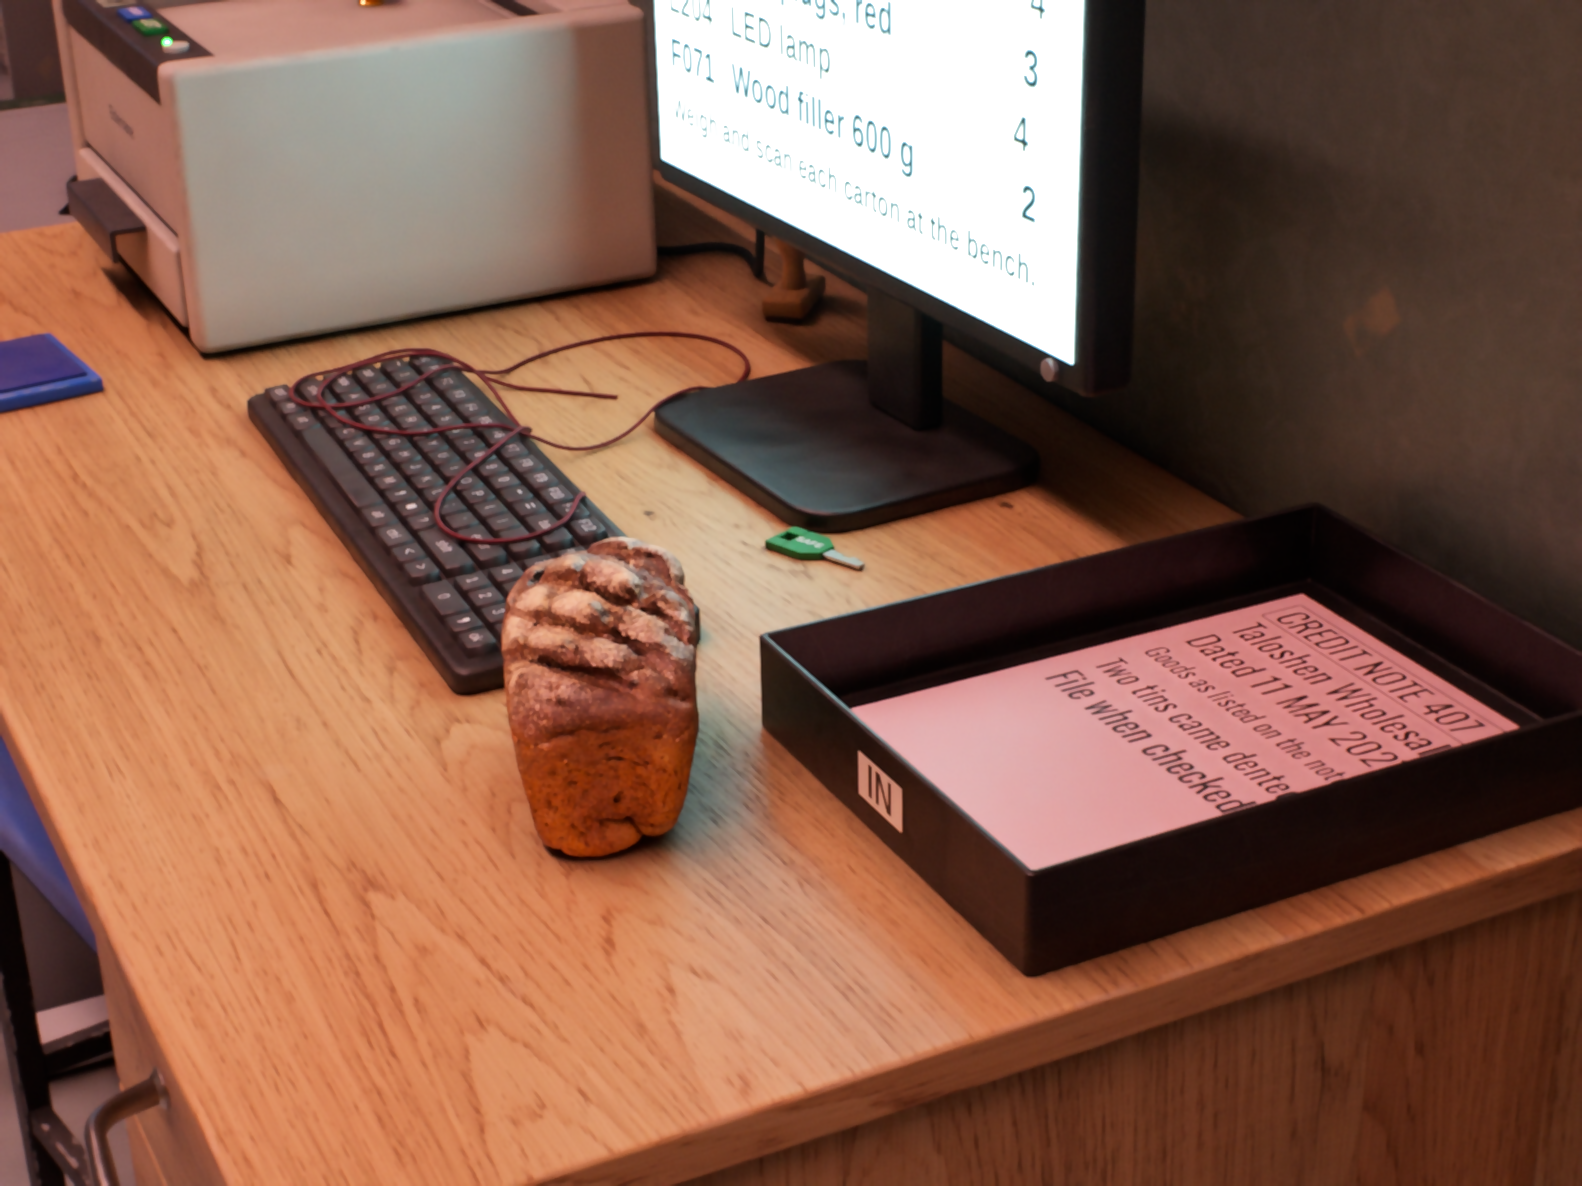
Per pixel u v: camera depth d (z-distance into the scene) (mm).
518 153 1775
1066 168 1290
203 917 1099
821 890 1108
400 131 1730
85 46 1886
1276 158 1369
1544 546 1241
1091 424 1598
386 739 1241
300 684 1296
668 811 1124
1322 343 1367
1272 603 1331
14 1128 2166
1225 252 1429
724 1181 989
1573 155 1167
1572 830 1140
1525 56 1182
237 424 1626
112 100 1838
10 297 1867
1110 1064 1061
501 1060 1000
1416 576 1285
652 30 2091
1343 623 1308
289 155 1702
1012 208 1342
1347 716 1218
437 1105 975
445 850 1145
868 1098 993
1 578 1421
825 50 1475
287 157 1702
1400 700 1231
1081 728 1212
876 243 1474
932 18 1367
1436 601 1275
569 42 1761
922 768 1181
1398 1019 1133
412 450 1520
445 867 1132
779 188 1562
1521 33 1181
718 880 1117
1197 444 1495
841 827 1156
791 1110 977
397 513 1447
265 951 1074
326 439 1545
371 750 1231
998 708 1233
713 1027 1017
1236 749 1191
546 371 1702
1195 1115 1097
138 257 1837
